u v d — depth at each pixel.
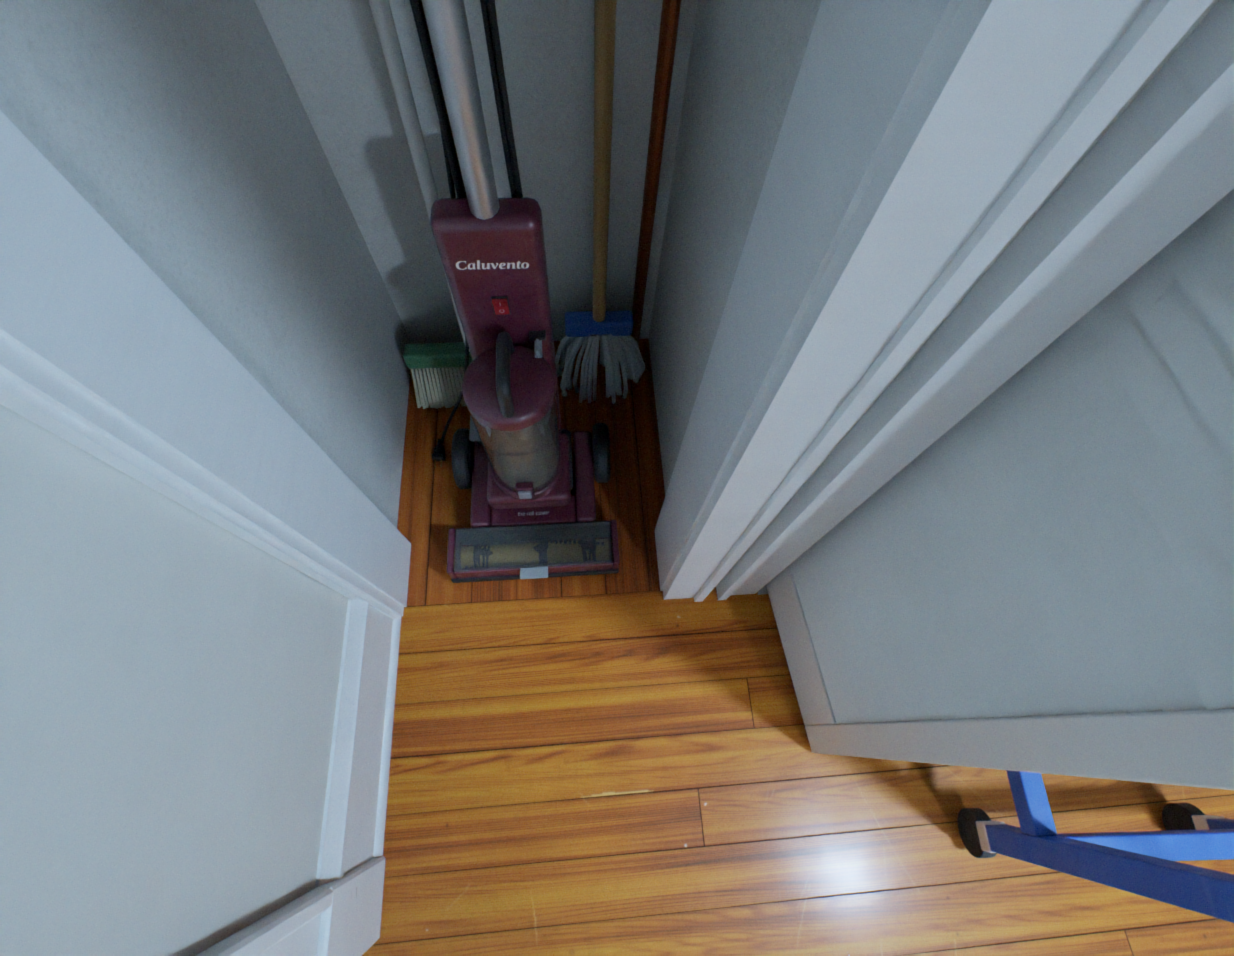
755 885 0.953
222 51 0.635
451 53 0.473
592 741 1.025
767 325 0.444
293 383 0.761
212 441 0.538
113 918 0.441
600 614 1.114
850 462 0.558
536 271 0.693
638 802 0.991
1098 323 0.401
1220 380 0.338
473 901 0.924
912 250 0.316
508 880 0.937
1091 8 0.211
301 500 0.705
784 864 0.966
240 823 0.604
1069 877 0.981
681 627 1.113
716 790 1.005
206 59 0.606
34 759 0.384
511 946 0.904
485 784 0.990
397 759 0.998
